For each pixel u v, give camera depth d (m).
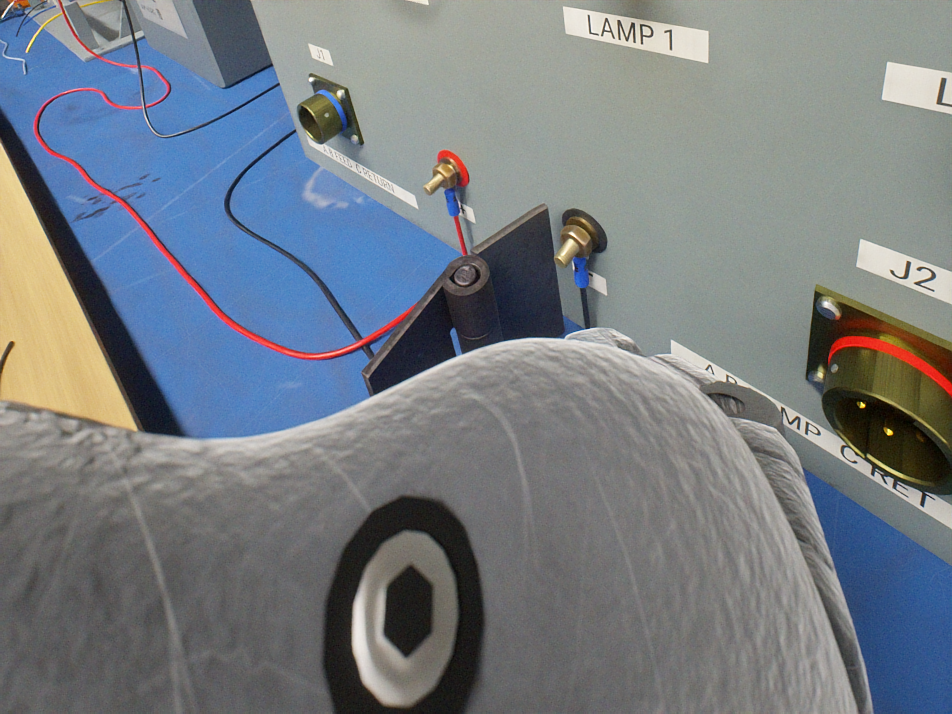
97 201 0.308
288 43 0.267
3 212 0.284
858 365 0.111
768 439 0.072
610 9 0.130
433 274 0.225
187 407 0.189
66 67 0.514
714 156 0.126
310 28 0.244
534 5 0.146
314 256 0.244
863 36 0.095
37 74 0.509
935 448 0.108
